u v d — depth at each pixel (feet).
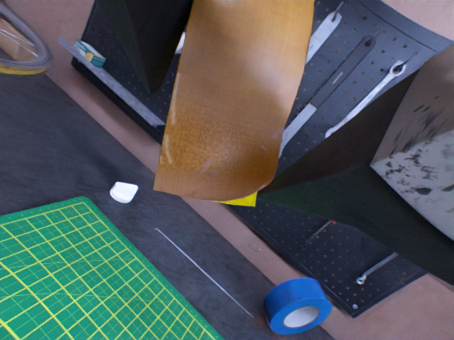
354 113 1.765
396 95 0.182
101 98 2.445
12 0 2.483
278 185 0.269
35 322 0.966
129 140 2.450
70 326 1.007
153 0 0.205
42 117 1.942
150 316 1.246
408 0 1.660
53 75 2.553
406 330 2.061
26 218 1.228
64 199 1.472
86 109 2.522
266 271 2.310
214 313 1.543
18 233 1.155
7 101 1.850
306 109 1.842
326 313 1.704
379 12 1.650
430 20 1.651
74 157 1.822
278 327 1.686
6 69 1.703
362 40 1.650
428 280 1.938
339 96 1.803
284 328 1.711
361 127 0.190
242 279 1.999
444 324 1.981
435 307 1.969
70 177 1.642
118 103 2.335
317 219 2.023
